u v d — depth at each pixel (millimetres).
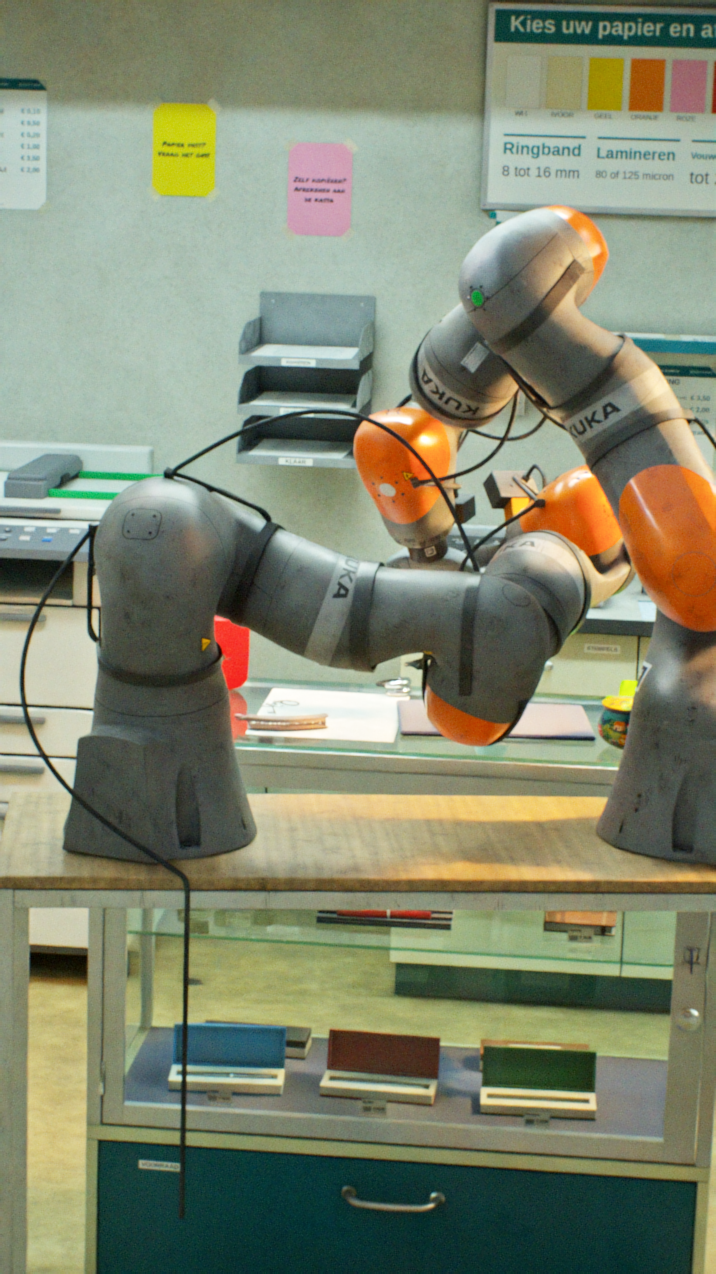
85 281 5688
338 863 2920
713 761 2964
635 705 3040
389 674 5794
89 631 2964
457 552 3389
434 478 2957
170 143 5607
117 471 5607
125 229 5656
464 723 2942
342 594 2899
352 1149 3466
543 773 3336
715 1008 3375
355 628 2895
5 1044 2866
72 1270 3963
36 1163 4372
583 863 2953
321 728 3463
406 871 2896
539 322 2922
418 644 2903
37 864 2875
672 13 5431
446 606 2884
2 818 5170
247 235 5631
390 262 5611
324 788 3372
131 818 2882
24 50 5601
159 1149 3495
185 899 2821
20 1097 3251
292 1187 3486
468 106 5528
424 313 5625
